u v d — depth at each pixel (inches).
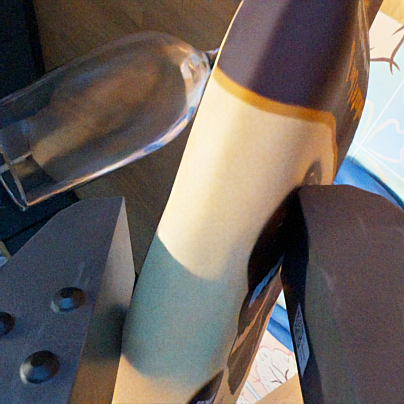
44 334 2.71
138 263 139.31
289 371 19.56
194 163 3.22
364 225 2.94
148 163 96.23
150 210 108.76
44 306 2.91
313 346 2.83
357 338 2.28
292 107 2.84
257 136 2.93
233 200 3.04
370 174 10.77
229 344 3.41
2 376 2.52
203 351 3.32
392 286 2.50
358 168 10.71
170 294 3.33
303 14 2.70
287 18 2.73
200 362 3.35
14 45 110.00
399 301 2.41
